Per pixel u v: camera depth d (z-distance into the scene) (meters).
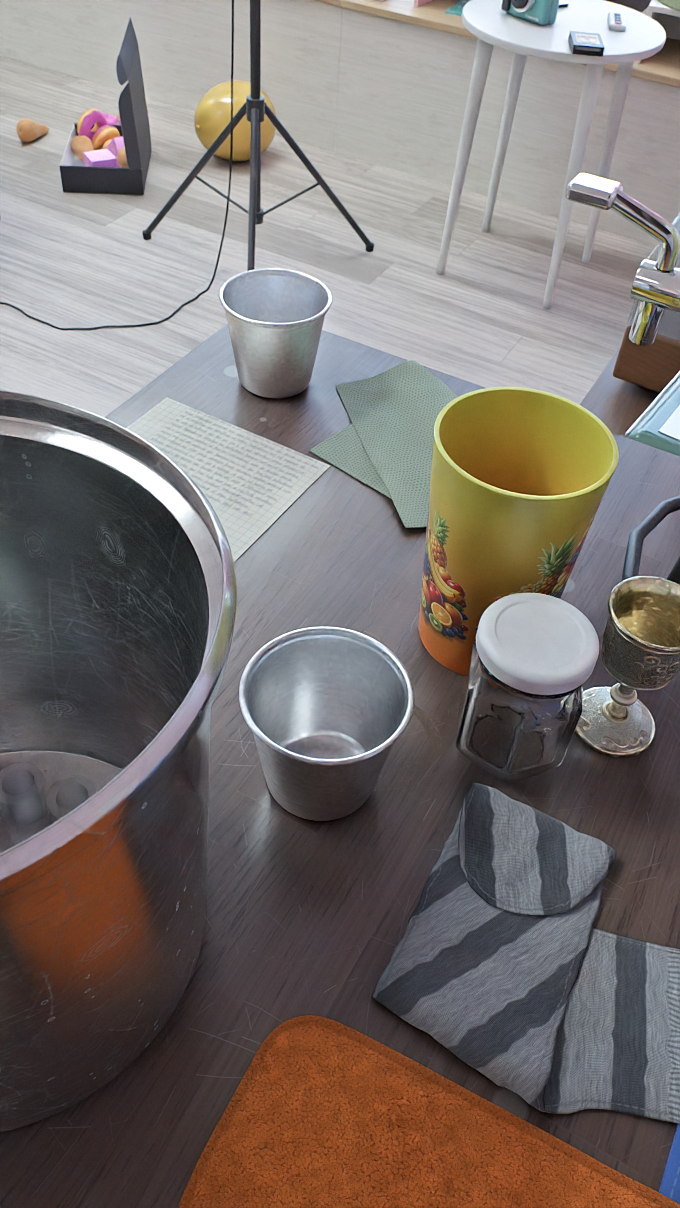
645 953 0.393
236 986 0.375
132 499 0.316
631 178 2.802
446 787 0.445
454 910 0.400
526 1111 0.351
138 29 3.288
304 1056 0.357
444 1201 0.328
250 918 0.395
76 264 2.585
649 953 0.393
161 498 0.303
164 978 0.333
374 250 2.751
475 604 0.450
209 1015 0.367
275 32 3.057
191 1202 0.322
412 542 0.559
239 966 0.381
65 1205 0.322
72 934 0.253
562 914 0.401
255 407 0.640
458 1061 0.361
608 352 2.451
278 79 3.150
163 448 0.603
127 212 2.815
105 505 0.327
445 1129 0.343
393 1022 0.370
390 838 0.424
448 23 2.782
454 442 0.455
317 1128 0.340
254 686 0.410
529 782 0.449
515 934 0.393
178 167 3.052
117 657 0.381
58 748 0.438
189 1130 0.339
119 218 2.785
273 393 0.641
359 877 0.411
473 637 0.468
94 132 3.022
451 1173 0.333
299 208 2.906
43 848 0.206
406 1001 0.366
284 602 0.519
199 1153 0.335
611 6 2.400
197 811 0.298
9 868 0.203
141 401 0.637
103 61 3.434
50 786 0.427
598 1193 0.332
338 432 0.625
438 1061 0.361
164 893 0.292
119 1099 0.345
